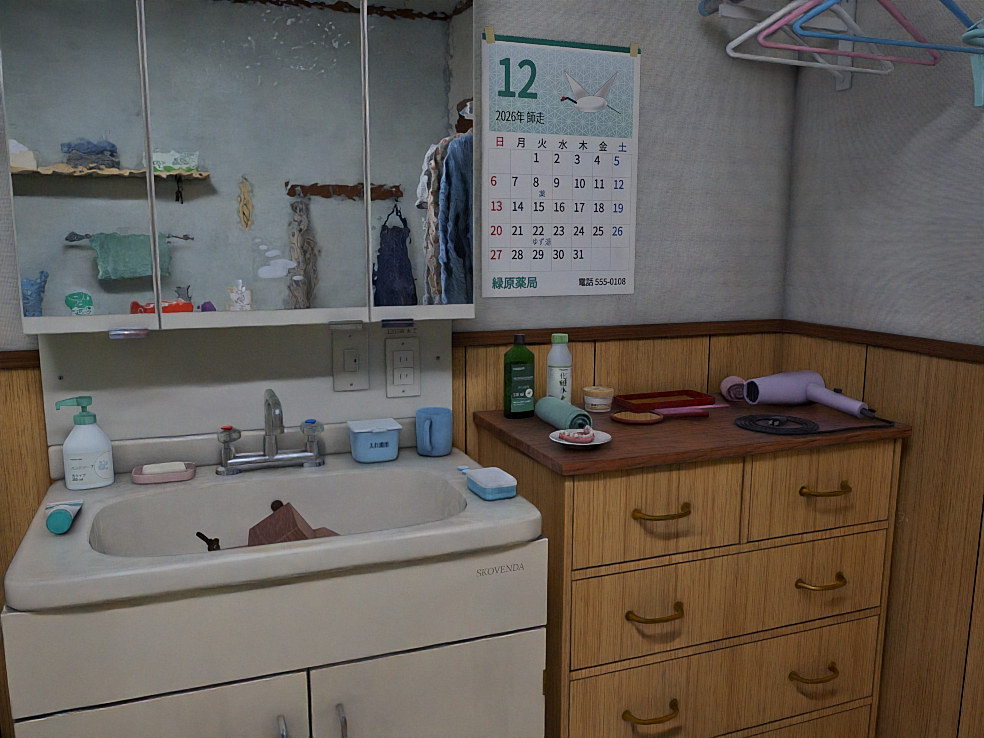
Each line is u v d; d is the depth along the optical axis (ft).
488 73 5.577
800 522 5.316
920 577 5.649
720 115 6.290
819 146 6.306
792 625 5.432
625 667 4.985
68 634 3.577
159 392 5.097
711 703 5.284
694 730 5.268
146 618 3.687
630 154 6.058
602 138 5.957
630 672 5.009
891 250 5.725
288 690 3.983
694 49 6.121
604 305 6.184
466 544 4.153
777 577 5.318
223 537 4.889
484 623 4.317
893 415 5.792
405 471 5.205
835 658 5.626
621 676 4.989
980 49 4.514
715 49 6.185
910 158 5.530
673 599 5.040
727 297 6.574
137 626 3.678
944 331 5.361
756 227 6.571
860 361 6.049
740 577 5.206
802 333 6.553
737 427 5.436
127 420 5.055
